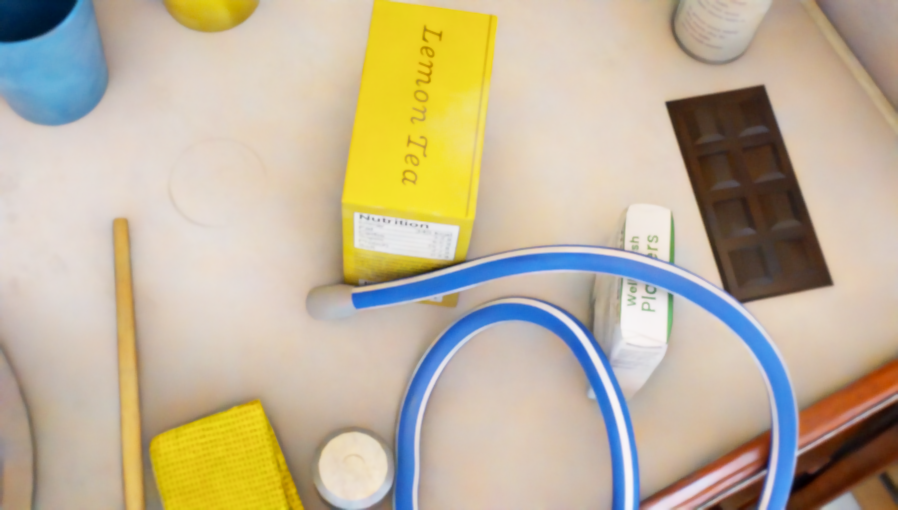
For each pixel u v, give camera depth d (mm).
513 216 764
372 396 719
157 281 738
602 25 817
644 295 634
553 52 808
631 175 778
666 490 678
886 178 786
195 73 789
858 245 768
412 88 647
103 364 718
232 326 730
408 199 624
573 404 723
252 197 760
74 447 700
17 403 704
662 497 675
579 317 742
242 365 722
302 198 762
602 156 782
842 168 787
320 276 744
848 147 793
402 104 644
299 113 782
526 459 710
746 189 774
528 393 724
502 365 729
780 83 807
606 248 632
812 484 1119
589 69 804
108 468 696
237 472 683
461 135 639
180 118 777
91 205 753
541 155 780
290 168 768
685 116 790
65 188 756
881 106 801
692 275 627
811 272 755
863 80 807
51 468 695
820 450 855
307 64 795
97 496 690
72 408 708
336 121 782
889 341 747
